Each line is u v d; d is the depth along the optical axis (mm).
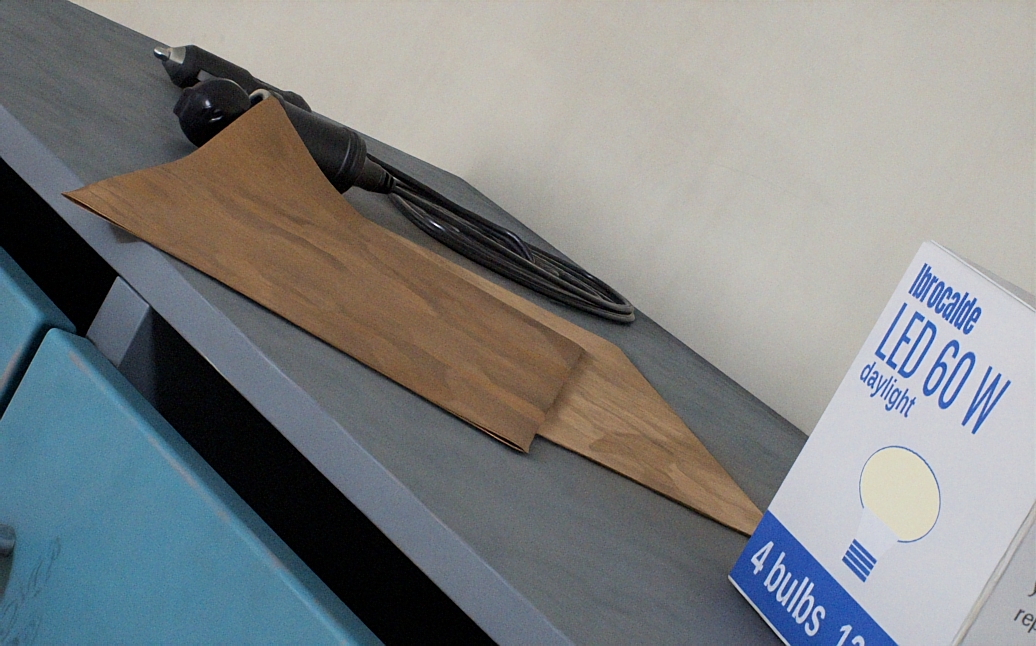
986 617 695
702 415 1102
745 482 1003
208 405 848
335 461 734
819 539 776
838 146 1255
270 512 879
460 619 944
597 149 1374
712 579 806
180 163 986
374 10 1545
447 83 1477
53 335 811
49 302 839
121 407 775
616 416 977
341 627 682
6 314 833
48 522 783
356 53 1545
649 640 693
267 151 1051
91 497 772
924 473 743
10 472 805
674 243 1313
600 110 1381
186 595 727
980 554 702
